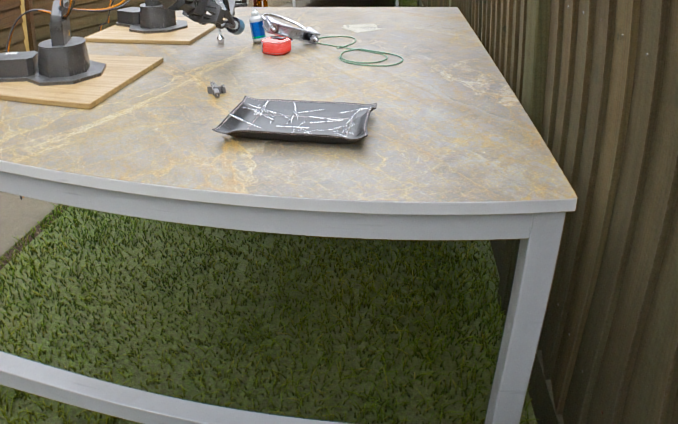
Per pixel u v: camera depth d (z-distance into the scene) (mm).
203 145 886
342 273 1652
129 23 1862
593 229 850
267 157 838
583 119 963
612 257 748
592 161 878
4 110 1028
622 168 767
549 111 1179
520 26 1522
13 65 1198
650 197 652
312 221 723
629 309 656
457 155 817
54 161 803
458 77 1224
